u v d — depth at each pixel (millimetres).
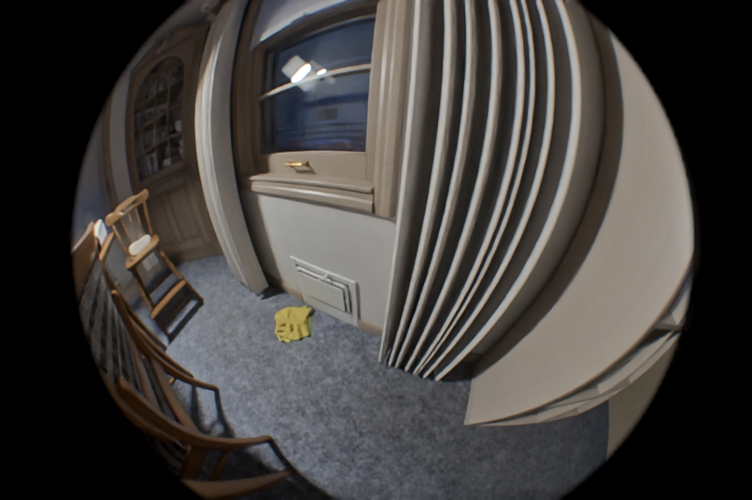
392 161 393
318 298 827
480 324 398
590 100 112
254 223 791
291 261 787
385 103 329
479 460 268
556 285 330
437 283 469
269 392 499
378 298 690
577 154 209
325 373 639
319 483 197
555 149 177
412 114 220
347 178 534
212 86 289
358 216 529
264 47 330
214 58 215
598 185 189
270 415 410
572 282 265
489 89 172
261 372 567
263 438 284
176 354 410
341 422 460
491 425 381
